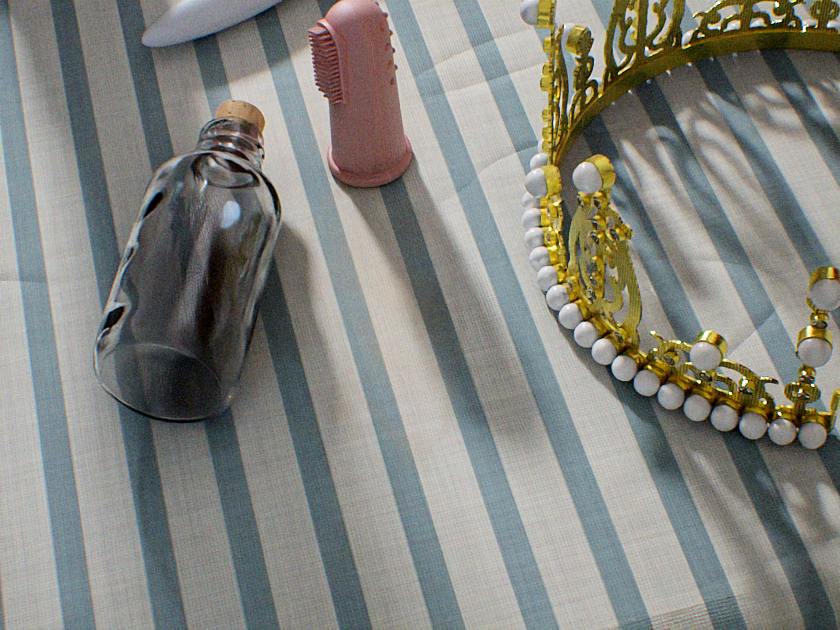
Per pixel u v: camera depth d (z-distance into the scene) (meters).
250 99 0.515
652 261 0.464
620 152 0.492
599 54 0.521
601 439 0.426
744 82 0.509
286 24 0.537
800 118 0.498
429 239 0.474
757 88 0.507
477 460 0.423
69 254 0.476
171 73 0.525
